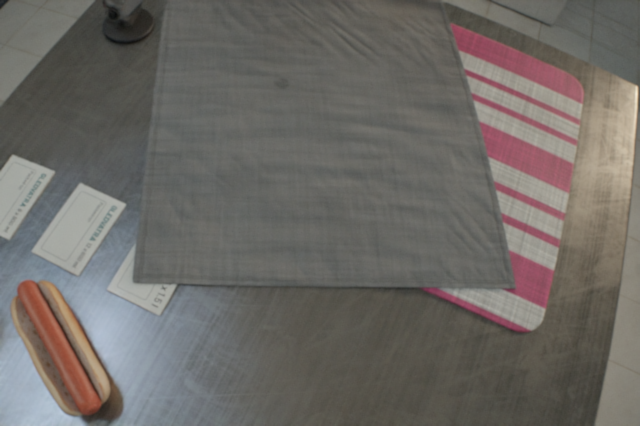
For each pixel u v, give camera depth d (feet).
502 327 1.546
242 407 1.450
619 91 1.969
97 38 2.022
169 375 1.485
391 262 1.622
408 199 1.715
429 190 1.731
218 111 1.855
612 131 1.876
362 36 2.025
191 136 1.812
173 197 1.714
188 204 1.702
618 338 4.233
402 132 1.828
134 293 1.574
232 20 2.058
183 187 1.726
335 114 1.856
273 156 1.777
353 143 1.804
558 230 1.682
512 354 1.511
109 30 2.014
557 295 1.590
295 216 1.684
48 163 1.774
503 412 1.440
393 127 1.837
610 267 1.632
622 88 1.978
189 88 1.905
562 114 1.894
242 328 1.543
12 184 1.728
